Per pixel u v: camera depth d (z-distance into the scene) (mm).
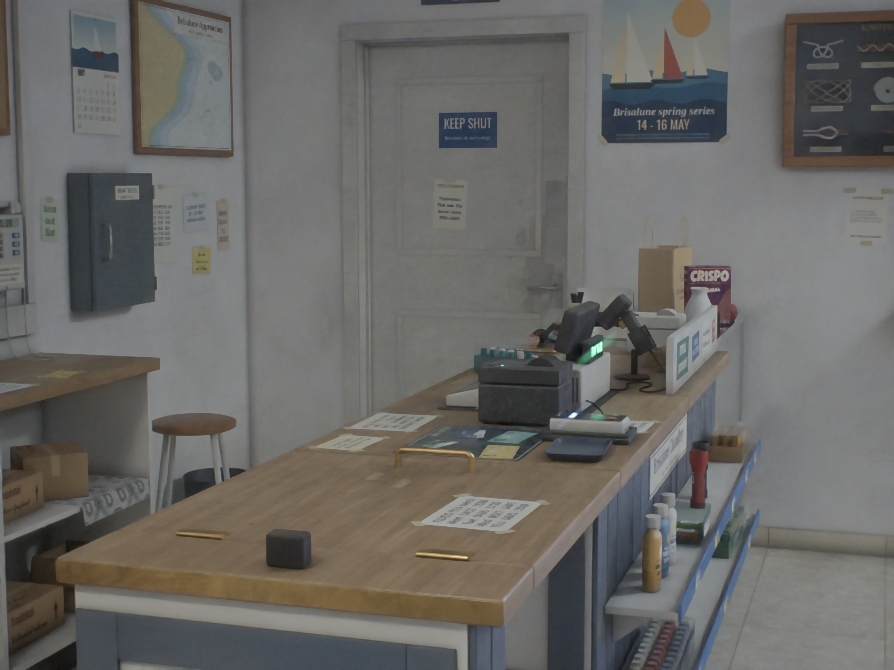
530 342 5795
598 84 5482
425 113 5832
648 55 5404
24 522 3888
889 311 5229
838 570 5136
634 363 3790
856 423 5311
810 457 5379
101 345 4946
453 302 5883
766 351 5388
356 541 2098
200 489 5317
